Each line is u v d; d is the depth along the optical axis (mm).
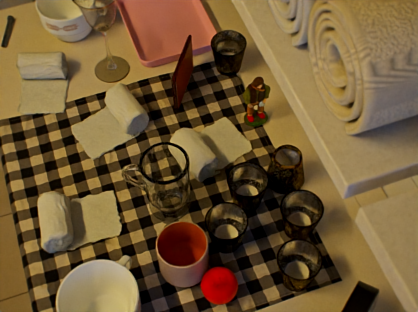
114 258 1047
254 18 610
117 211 1094
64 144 1181
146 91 1247
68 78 1271
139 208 1099
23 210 1102
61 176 1142
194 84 1252
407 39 461
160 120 1205
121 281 975
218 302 973
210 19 1355
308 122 542
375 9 467
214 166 1111
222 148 1160
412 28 463
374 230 478
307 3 524
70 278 948
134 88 1253
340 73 517
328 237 1056
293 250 997
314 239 1054
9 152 1172
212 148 1161
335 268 1024
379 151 518
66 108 1229
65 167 1152
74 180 1136
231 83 1243
